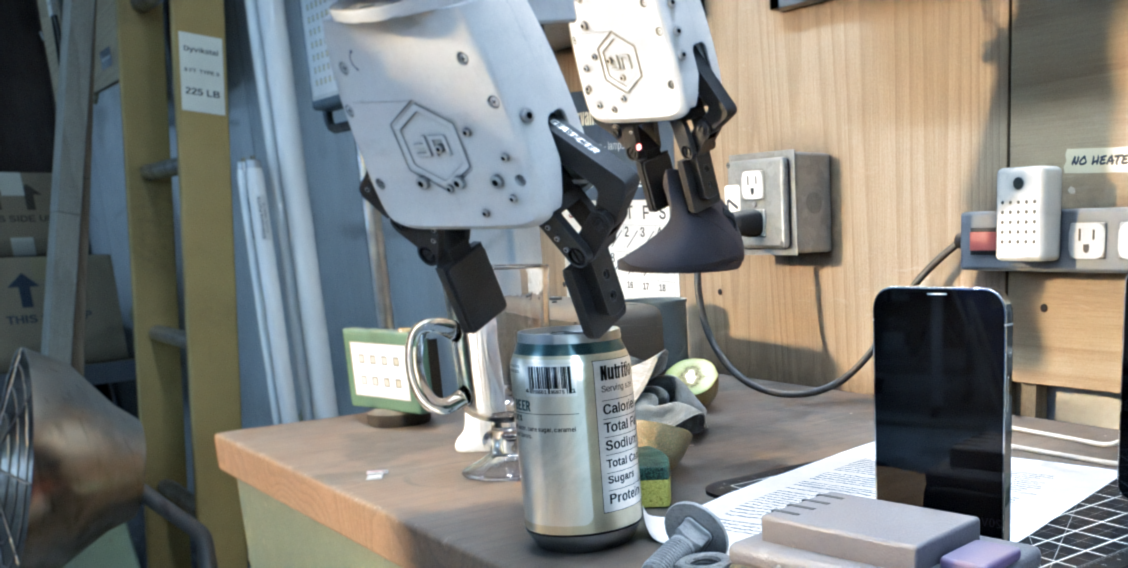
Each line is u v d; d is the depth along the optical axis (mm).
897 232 1021
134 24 1887
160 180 1949
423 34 426
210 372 1705
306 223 1651
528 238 1636
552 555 563
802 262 1127
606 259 505
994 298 455
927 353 480
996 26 899
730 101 720
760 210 1060
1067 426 890
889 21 983
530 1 486
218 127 1664
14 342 2685
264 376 2800
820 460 758
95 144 3827
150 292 1963
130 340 3978
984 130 927
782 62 1096
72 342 2043
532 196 458
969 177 947
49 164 4107
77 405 1131
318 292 1679
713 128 730
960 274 974
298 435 918
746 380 1025
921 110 974
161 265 1969
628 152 776
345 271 2218
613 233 491
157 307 1974
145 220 1941
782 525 416
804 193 1049
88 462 1128
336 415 1729
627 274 1373
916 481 497
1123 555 535
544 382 537
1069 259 846
